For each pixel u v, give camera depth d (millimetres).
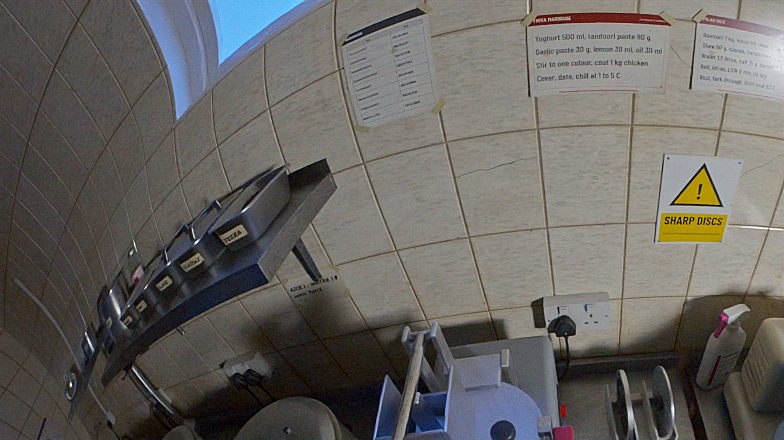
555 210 654
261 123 313
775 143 551
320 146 422
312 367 890
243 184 403
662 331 990
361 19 226
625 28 362
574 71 424
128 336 300
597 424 999
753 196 656
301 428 656
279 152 391
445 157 520
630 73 435
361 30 249
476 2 280
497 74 410
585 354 1035
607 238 725
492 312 858
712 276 839
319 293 695
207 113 170
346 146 444
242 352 766
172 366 690
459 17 299
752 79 439
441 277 744
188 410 879
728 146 561
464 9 287
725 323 855
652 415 927
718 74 435
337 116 386
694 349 1067
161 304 339
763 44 375
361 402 1019
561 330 861
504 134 507
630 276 820
